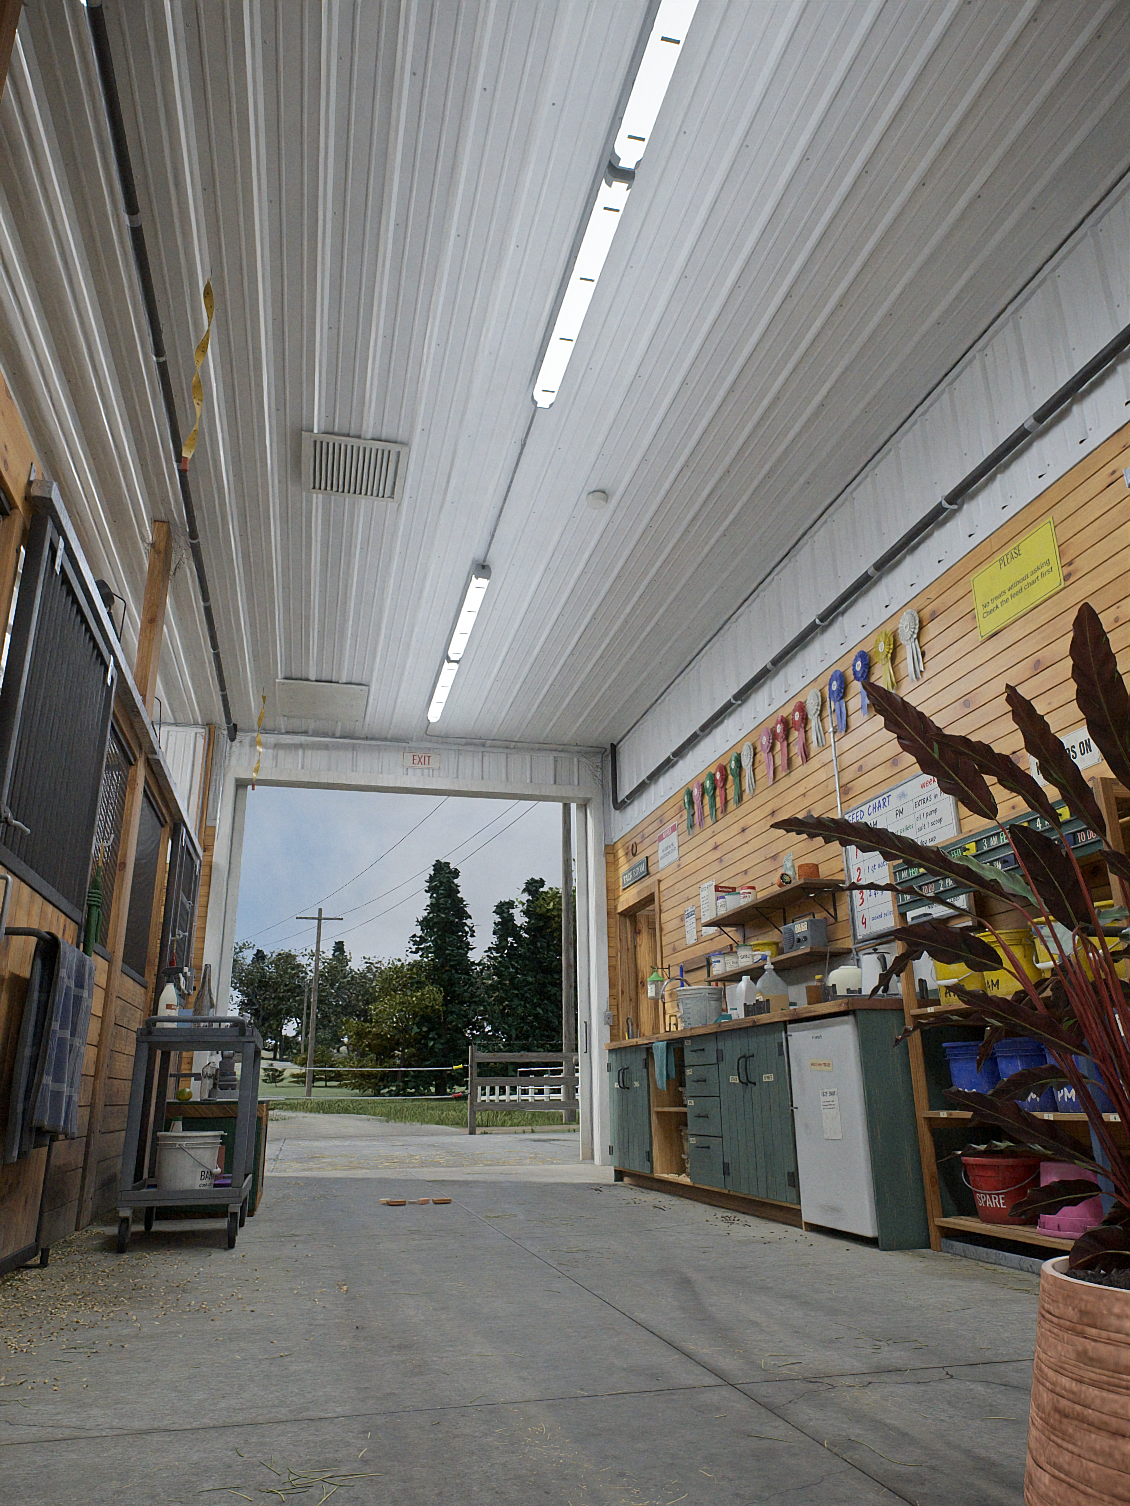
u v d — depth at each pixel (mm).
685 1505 1436
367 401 4778
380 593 6622
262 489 5479
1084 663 999
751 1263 3488
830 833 1269
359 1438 1738
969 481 4334
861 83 3315
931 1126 3835
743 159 3583
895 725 1173
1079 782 1009
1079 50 3203
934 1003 4070
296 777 8965
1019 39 3186
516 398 4787
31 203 3721
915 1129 3898
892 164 3609
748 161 3589
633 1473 1560
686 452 5192
